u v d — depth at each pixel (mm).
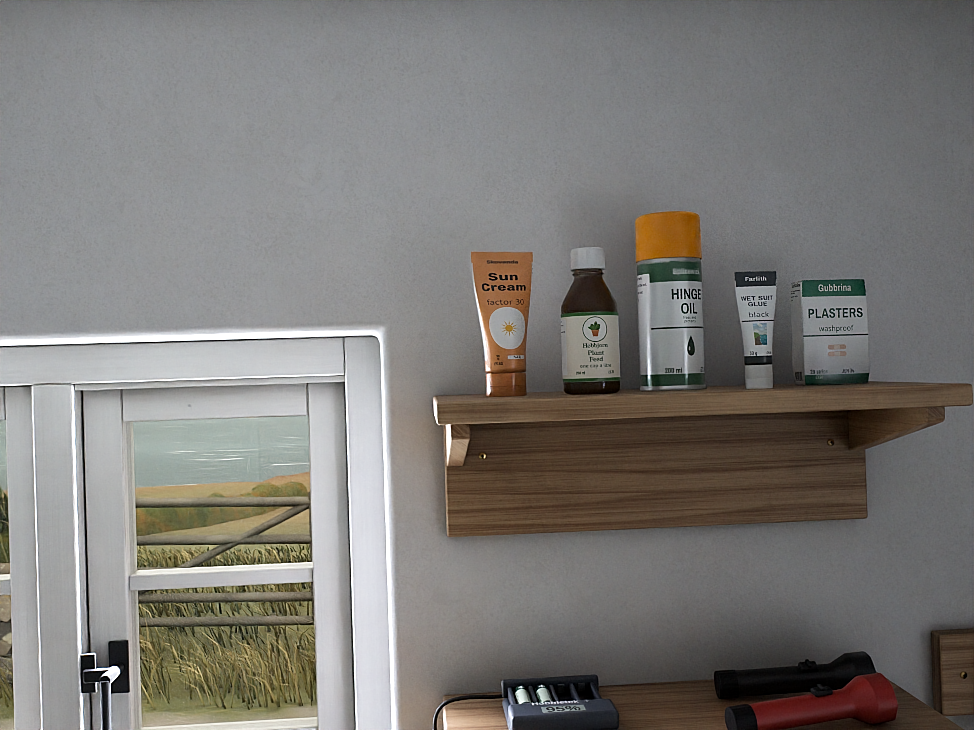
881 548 1013
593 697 910
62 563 1030
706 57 1003
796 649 1005
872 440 939
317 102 972
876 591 1012
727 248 1003
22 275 948
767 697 936
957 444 1021
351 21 975
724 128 1004
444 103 982
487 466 963
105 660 1056
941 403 811
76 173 953
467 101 983
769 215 1007
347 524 1078
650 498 975
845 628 1009
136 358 1038
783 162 1009
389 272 976
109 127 955
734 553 1001
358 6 976
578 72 993
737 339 1003
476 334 982
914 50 1021
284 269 968
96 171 954
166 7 961
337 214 972
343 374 1057
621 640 991
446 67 982
